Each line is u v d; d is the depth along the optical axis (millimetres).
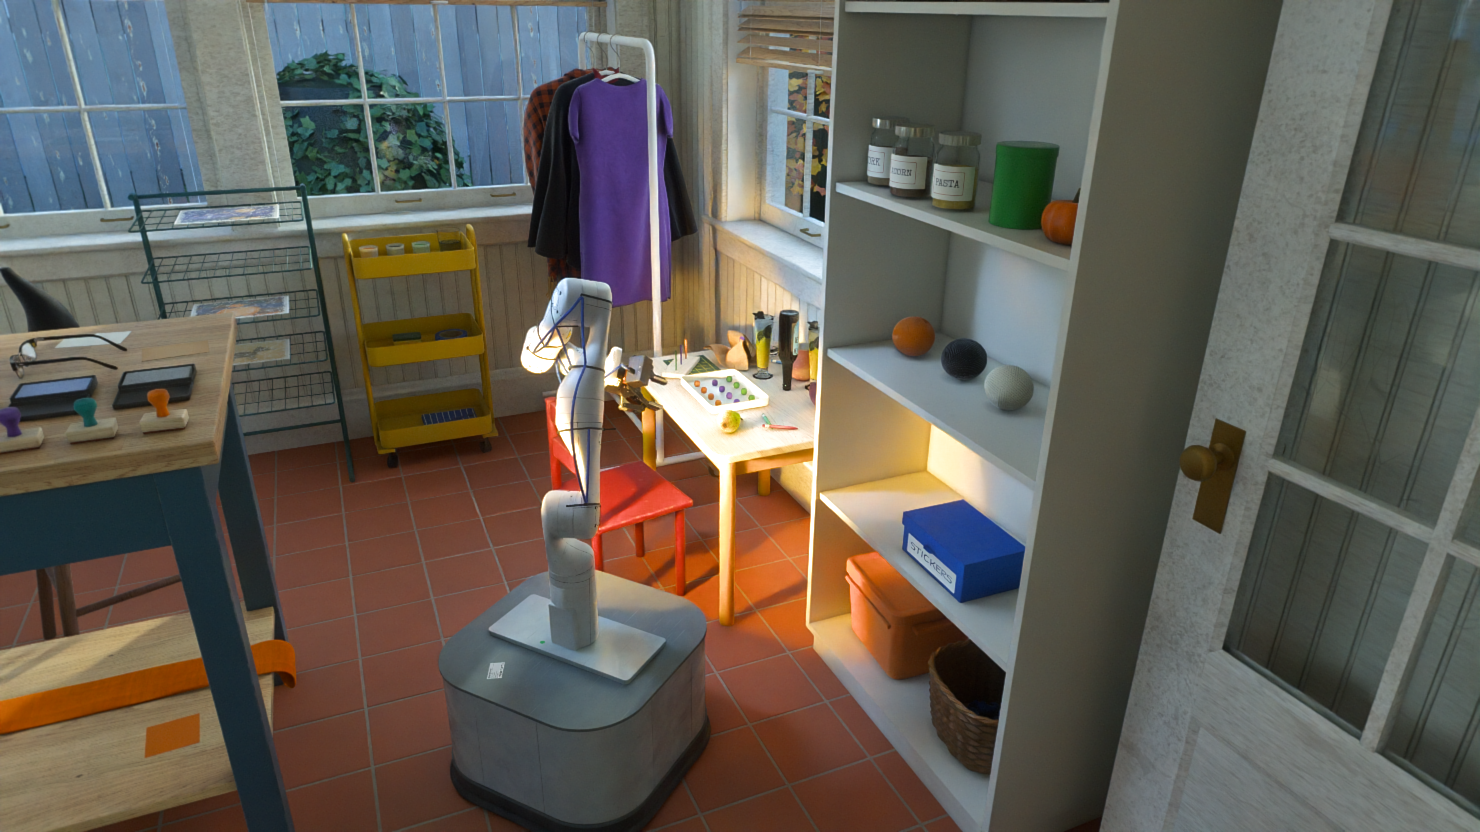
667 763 1936
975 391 1858
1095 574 1609
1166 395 1512
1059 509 1509
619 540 2898
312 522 2974
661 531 2951
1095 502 1539
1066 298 1363
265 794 1714
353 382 3477
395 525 2963
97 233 3072
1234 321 1295
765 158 3274
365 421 3535
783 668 2348
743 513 3062
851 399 2165
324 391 3181
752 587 2673
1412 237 1086
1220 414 1340
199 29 2881
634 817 1855
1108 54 1224
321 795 1956
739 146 3275
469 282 3514
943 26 1907
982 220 1608
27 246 2902
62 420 1482
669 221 3196
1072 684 1701
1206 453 1304
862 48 1853
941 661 2034
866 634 2260
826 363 2099
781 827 1894
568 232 3192
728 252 3349
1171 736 1523
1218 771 1459
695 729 2031
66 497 1399
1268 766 1366
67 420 1483
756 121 3260
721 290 3499
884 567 2264
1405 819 1195
